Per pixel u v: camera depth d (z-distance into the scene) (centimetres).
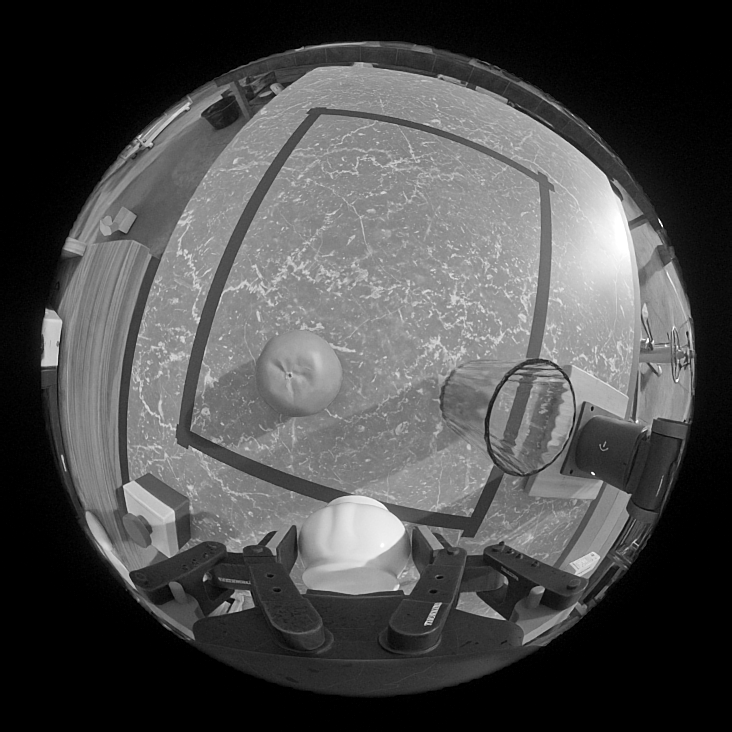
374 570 9.6
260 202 21.4
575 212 21.8
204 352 21.6
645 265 111.1
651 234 110.9
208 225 21.3
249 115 88.7
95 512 19.5
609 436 16.3
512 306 21.9
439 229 21.7
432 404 22.0
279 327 21.7
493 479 22.2
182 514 20.2
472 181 21.6
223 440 21.8
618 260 22.0
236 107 92.1
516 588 5.5
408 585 22.4
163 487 20.9
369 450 22.0
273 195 21.4
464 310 21.9
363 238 21.6
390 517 12.4
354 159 21.4
